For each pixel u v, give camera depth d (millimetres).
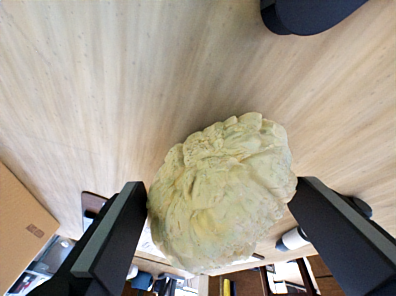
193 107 87
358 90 69
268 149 51
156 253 330
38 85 93
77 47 75
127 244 54
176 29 64
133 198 60
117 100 92
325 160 98
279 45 63
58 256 3867
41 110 106
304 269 1204
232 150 52
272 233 184
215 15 59
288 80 71
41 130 121
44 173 169
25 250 237
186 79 77
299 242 154
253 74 71
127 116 99
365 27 55
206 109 87
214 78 75
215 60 70
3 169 168
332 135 86
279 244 180
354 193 115
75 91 92
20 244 224
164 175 60
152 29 65
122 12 63
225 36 63
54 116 108
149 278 703
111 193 177
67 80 88
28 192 208
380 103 71
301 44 61
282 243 175
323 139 88
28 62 84
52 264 3731
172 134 103
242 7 57
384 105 72
